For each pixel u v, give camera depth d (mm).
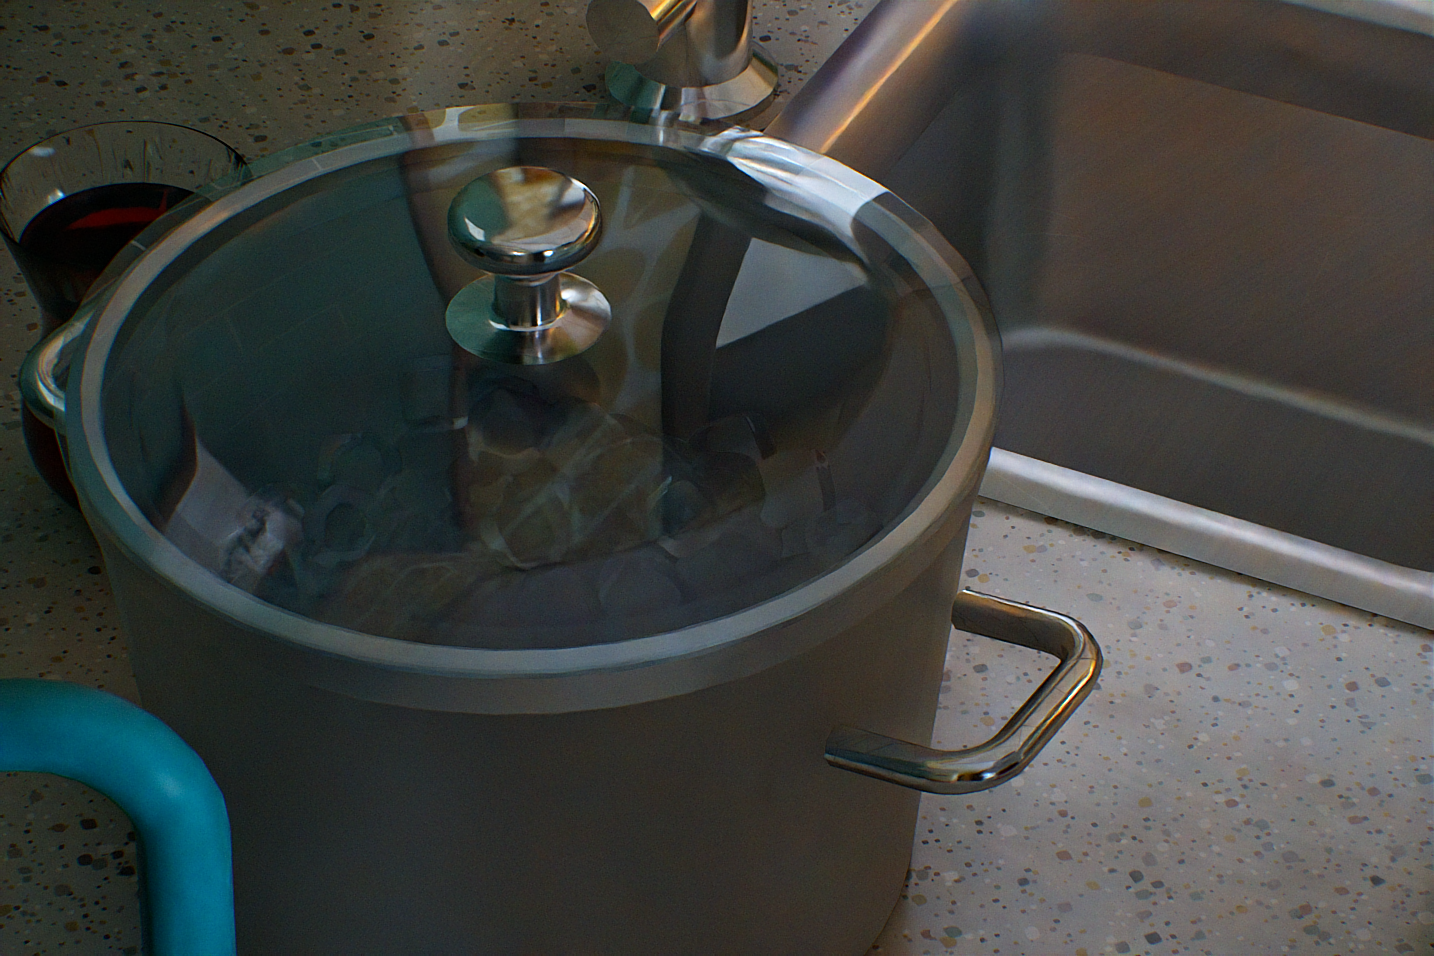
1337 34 1170
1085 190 1242
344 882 804
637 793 778
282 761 787
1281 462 1224
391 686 756
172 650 791
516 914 798
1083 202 1245
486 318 811
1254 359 1248
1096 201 1243
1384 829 901
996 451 1005
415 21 1165
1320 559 972
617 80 1129
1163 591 965
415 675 753
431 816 781
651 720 765
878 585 775
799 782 799
